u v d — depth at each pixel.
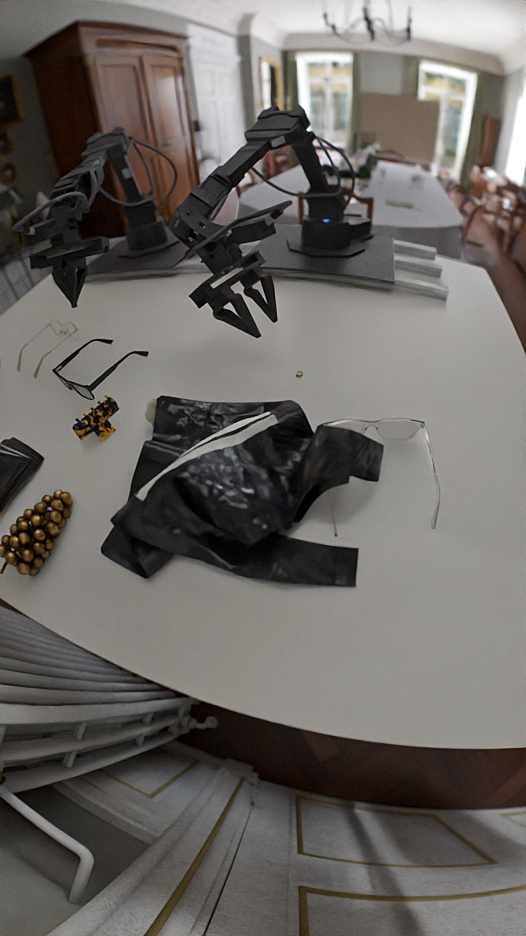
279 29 2.864
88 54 0.988
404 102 2.621
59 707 0.357
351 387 0.535
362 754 0.878
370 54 3.355
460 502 0.413
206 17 1.886
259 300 0.509
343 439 0.372
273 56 3.527
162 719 0.740
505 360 0.574
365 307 0.674
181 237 0.435
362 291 0.716
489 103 3.409
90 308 0.766
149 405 0.483
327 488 0.397
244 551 0.392
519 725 0.253
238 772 0.777
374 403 0.513
